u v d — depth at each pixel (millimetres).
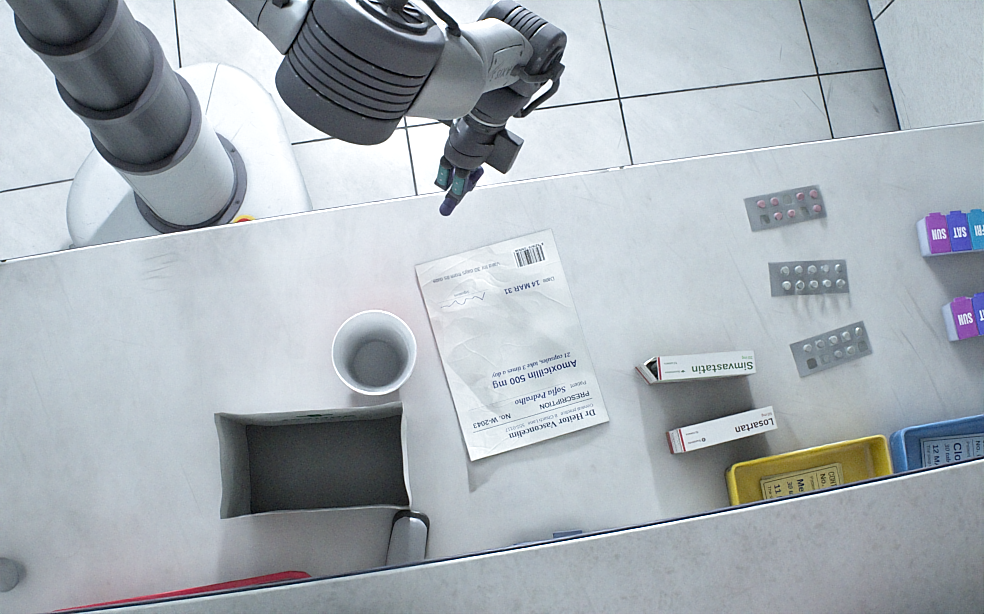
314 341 1204
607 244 1236
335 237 1222
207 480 1176
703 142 2203
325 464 1185
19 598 1146
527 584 570
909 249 1254
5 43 2164
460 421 1198
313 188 2149
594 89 2207
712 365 1169
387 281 1218
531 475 1194
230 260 1213
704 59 2229
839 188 1260
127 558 1159
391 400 1199
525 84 892
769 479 1199
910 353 1235
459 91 753
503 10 889
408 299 1216
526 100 933
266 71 2180
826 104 2229
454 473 1191
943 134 1278
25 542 1156
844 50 2250
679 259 1238
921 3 1929
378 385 1199
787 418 1217
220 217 1860
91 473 1171
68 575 1153
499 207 1236
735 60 2233
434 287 1218
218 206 1826
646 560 575
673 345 1223
